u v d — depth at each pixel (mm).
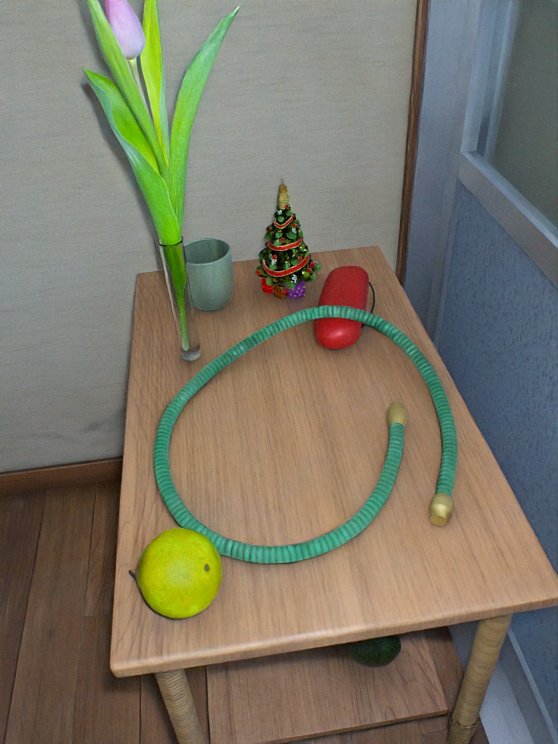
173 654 473
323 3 769
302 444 636
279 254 798
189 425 665
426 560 525
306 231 979
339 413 667
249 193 924
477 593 499
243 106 839
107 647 1006
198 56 527
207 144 867
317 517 565
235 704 764
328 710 753
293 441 640
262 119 855
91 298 1003
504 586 502
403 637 819
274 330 738
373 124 881
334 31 792
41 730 909
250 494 590
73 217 909
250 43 788
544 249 669
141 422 673
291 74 820
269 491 591
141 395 707
